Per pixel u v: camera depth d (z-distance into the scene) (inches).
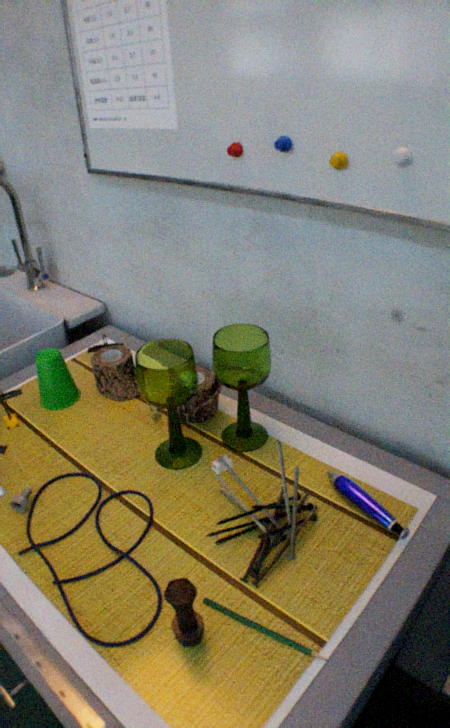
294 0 21.83
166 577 23.94
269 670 19.52
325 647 20.28
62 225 47.78
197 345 41.48
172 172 33.30
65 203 45.59
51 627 21.73
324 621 21.30
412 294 25.98
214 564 24.48
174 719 17.96
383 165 23.12
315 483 28.81
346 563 23.92
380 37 20.12
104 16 30.45
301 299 31.59
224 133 28.77
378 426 31.91
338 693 18.48
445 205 21.93
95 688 19.21
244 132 27.77
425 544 24.46
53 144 42.55
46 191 47.02
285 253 30.75
